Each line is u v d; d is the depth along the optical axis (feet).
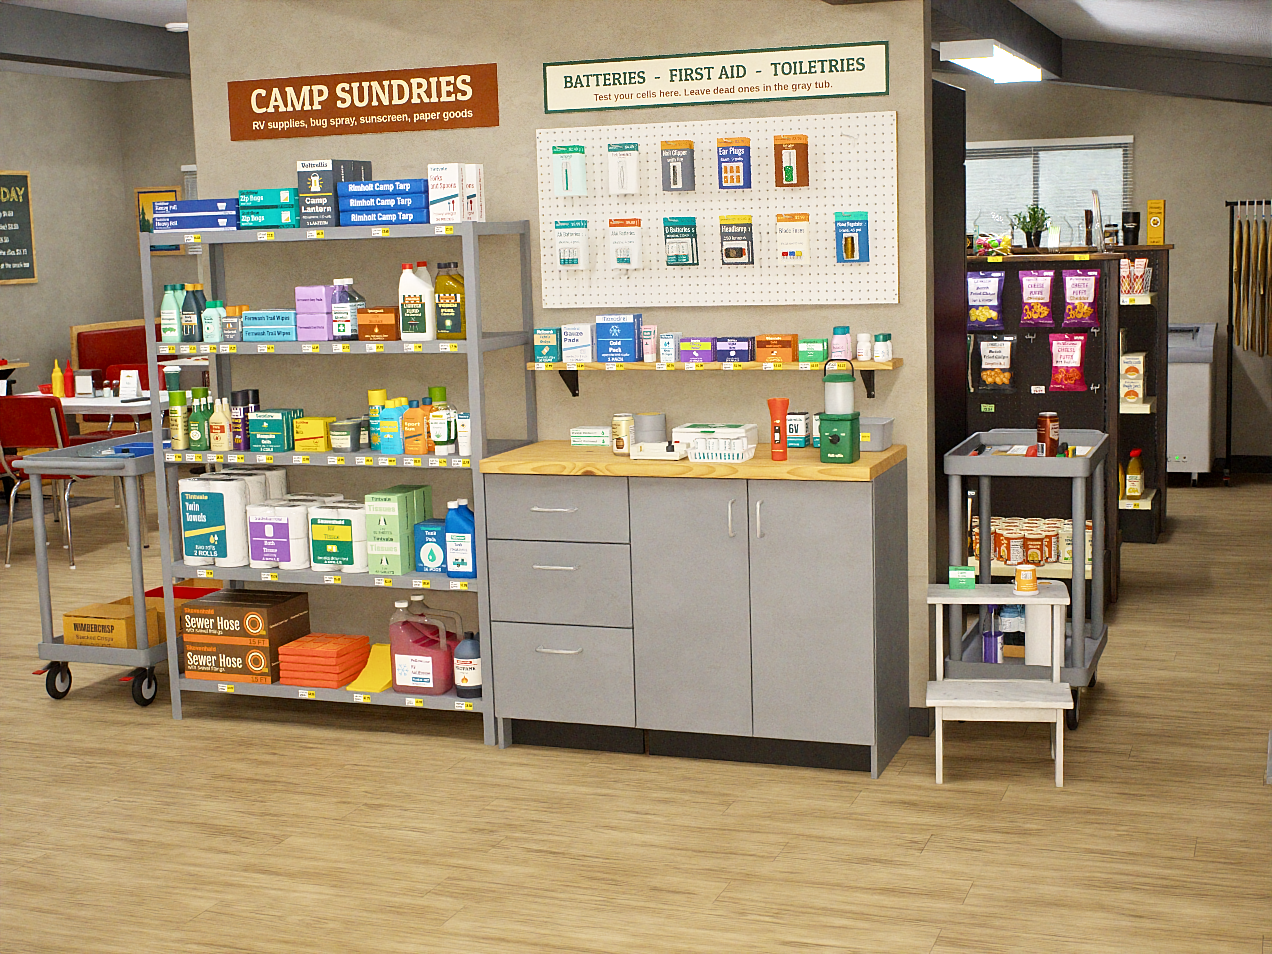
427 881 14.232
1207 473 34.810
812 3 17.139
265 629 18.750
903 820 15.326
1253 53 25.637
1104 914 13.118
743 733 16.805
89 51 29.868
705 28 17.544
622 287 18.149
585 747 17.701
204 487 18.876
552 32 18.107
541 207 18.334
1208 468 32.822
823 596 16.336
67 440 28.128
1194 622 22.304
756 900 13.621
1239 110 33.810
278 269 19.618
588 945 12.864
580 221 17.952
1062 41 27.060
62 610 25.169
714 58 17.534
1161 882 13.705
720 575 16.659
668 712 17.045
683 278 17.908
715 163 17.620
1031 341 23.496
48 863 14.884
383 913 13.586
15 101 39.074
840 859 14.439
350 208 17.691
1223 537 27.995
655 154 17.824
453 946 12.918
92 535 31.548
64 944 13.146
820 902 13.539
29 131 39.535
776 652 16.574
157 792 16.730
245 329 18.322
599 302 18.260
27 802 16.534
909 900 13.520
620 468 16.751
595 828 15.372
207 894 14.082
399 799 16.320
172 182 42.306
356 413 19.533
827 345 17.303
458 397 19.070
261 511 18.599
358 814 15.930
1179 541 27.777
